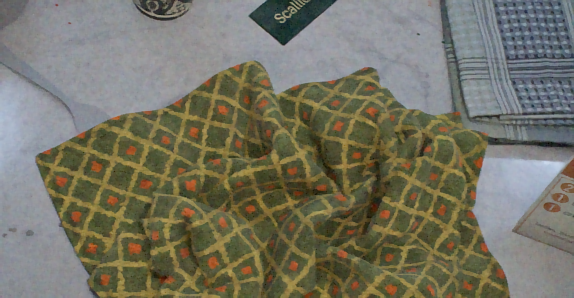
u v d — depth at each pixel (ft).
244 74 3.016
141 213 2.817
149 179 2.851
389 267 2.813
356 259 2.681
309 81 3.137
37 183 2.823
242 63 3.017
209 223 2.632
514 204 3.055
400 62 3.230
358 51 3.222
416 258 2.805
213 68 3.100
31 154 2.862
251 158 2.961
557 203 2.810
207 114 2.957
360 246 2.790
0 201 2.778
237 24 3.192
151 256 2.620
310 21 3.231
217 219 2.657
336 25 3.256
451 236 2.870
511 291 2.915
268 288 2.745
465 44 3.232
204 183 2.760
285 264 2.716
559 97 3.182
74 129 2.923
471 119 3.105
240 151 2.951
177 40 3.126
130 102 2.996
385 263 2.832
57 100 2.958
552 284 2.948
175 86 3.048
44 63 3.008
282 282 2.693
